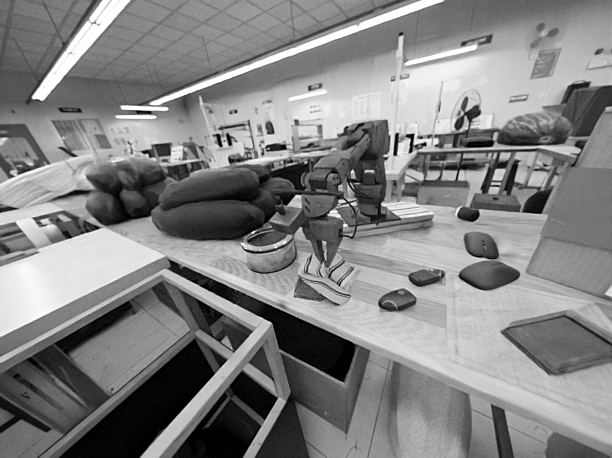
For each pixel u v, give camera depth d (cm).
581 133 199.2
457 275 37.9
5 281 51.9
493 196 157.6
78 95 600.4
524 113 384.4
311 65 541.9
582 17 308.8
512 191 289.5
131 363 107.0
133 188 85.2
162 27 402.8
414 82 448.4
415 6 267.3
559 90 351.1
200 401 25.0
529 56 349.1
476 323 28.6
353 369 63.8
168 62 569.3
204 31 434.5
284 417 43.9
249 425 72.9
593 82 329.4
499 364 23.6
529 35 342.2
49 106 558.2
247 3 360.4
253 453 37.0
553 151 143.9
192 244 61.2
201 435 53.5
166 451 21.3
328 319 31.9
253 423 73.3
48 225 94.5
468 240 45.8
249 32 458.9
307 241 56.0
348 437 73.2
